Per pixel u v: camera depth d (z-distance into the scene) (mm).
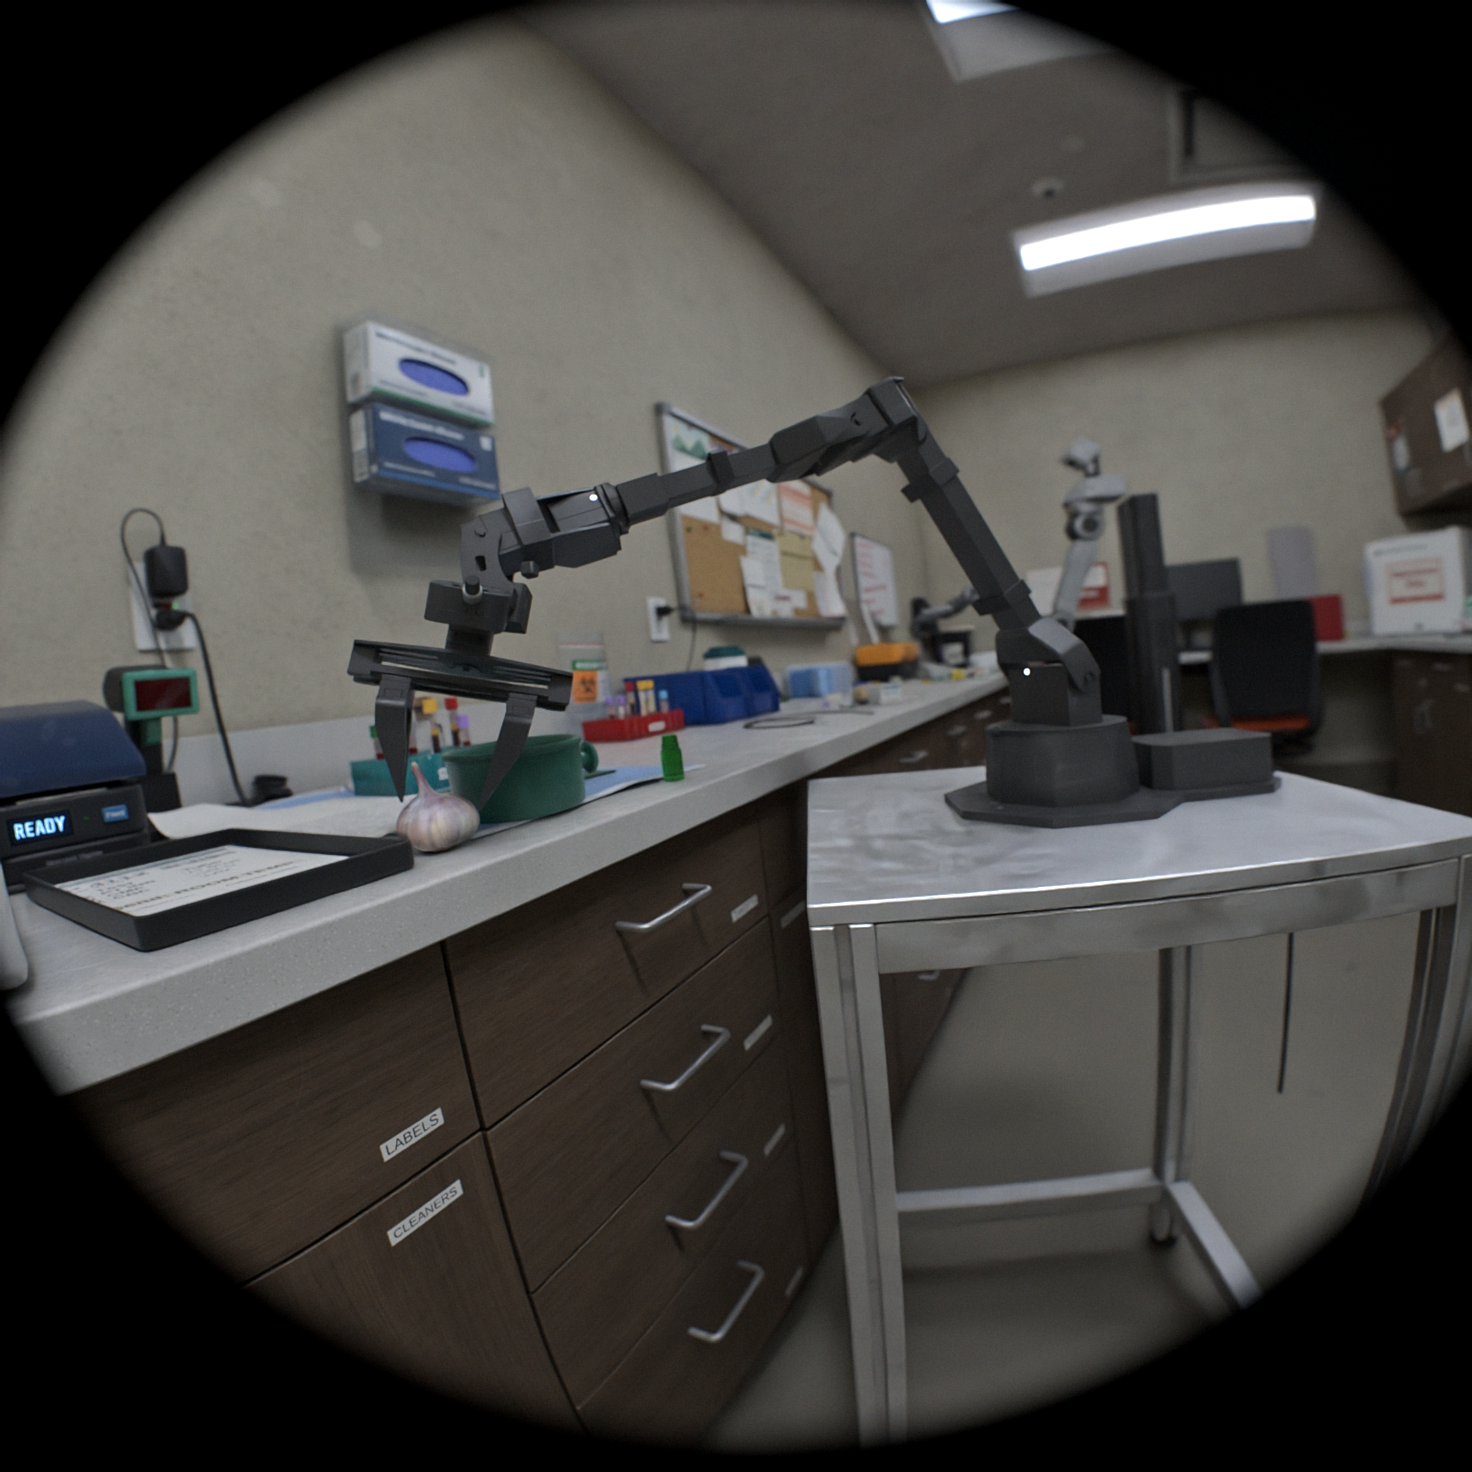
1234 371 3406
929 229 2496
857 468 3246
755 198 2240
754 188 2184
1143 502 2396
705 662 1797
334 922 341
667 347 1838
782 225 2416
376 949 360
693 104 1757
